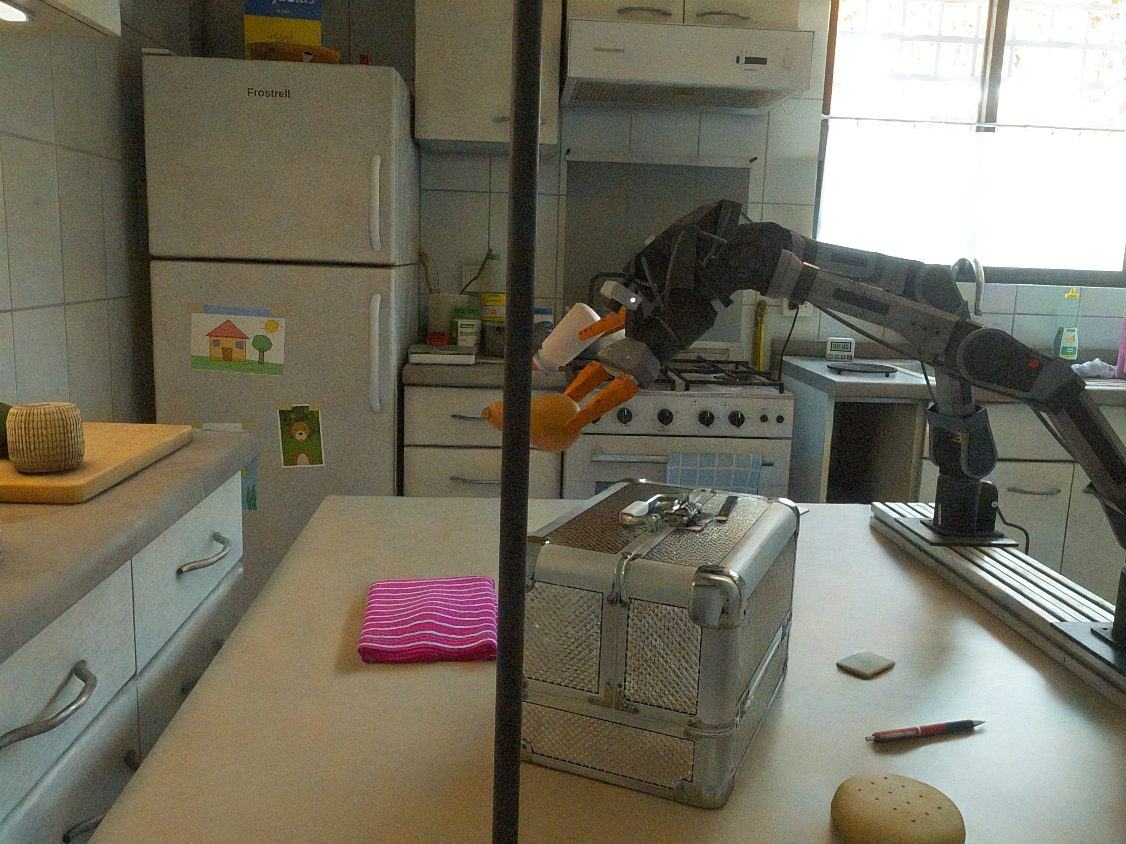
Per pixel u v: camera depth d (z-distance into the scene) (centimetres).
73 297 192.0
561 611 82.4
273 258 216.7
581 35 228.6
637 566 80.2
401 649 106.5
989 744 92.7
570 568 81.7
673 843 75.2
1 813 77.9
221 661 104.8
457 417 231.7
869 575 141.7
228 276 216.6
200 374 220.1
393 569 136.6
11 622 73.2
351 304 219.2
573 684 83.1
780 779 85.1
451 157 277.3
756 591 84.1
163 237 214.3
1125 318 260.4
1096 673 106.1
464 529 157.4
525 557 62.3
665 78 231.4
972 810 81.3
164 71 208.2
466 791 81.4
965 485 146.4
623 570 80.1
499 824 65.1
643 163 276.6
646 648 79.9
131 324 221.9
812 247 130.3
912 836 72.6
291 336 219.8
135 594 105.2
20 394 172.1
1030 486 244.6
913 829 73.2
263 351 219.9
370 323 215.3
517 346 59.3
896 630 120.8
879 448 264.9
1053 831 78.7
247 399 221.7
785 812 80.0
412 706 96.1
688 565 80.6
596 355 259.7
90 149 198.0
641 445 232.5
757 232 126.0
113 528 94.7
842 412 294.8
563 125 277.5
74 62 189.8
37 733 78.7
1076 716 99.2
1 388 165.6
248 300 217.8
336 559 140.1
